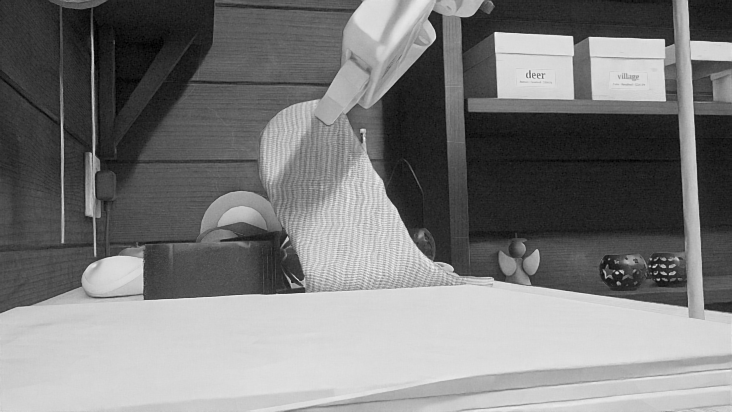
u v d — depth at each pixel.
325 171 0.537
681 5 0.357
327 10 1.232
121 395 0.172
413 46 0.592
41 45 0.671
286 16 1.209
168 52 1.067
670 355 0.200
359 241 0.505
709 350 0.206
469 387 0.182
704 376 0.199
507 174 1.291
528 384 0.186
